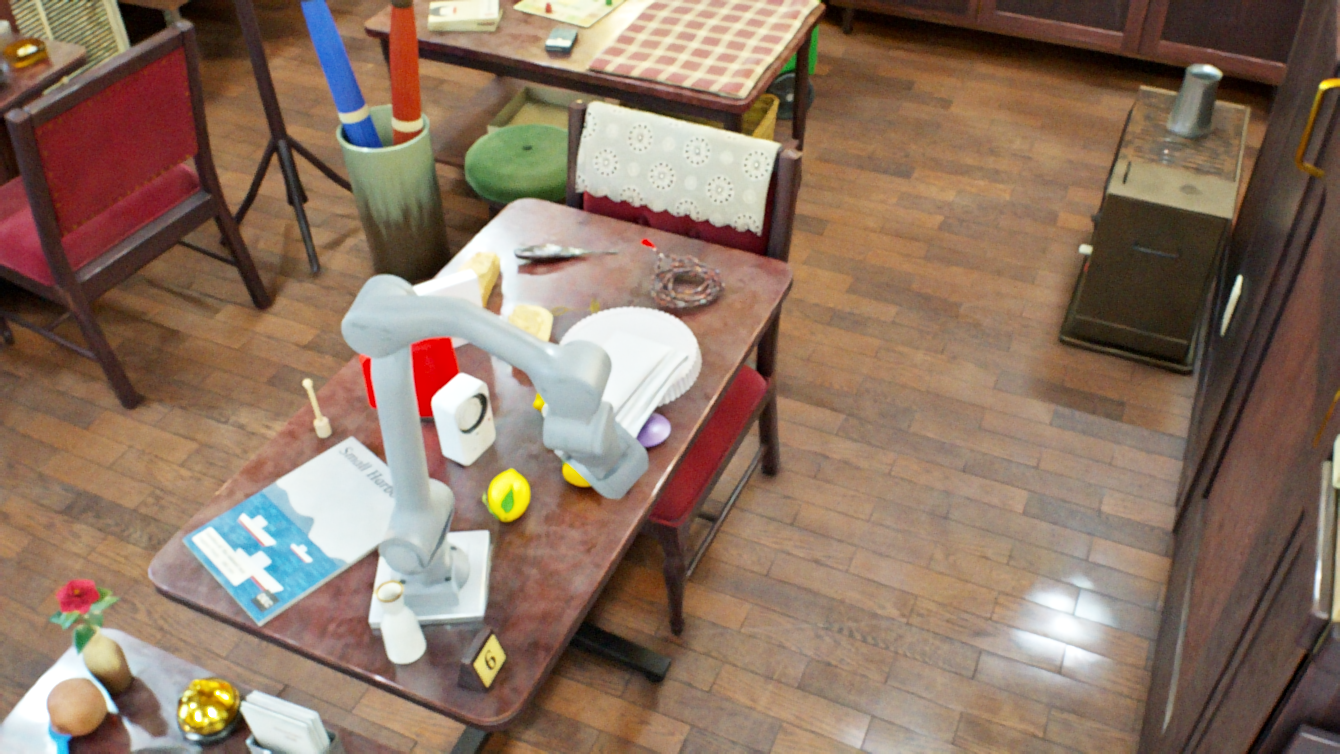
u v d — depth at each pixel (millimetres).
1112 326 2876
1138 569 2412
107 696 1465
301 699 2202
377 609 1546
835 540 2477
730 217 2185
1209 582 1898
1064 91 3916
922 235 3307
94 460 2675
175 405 2811
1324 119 1862
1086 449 2671
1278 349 1864
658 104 2887
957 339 2966
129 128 2538
